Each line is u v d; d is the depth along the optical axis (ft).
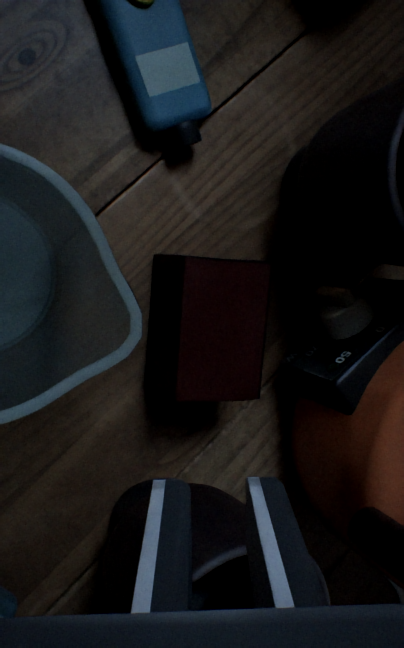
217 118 1.037
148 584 0.305
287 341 1.174
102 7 0.882
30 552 1.015
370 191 0.781
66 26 0.909
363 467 0.934
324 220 0.924
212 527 0.783
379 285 1.126
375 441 0.920
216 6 1.005
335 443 1.008
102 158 0.963
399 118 0.736
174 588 0.301
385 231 0.796
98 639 0.220
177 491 0.418
